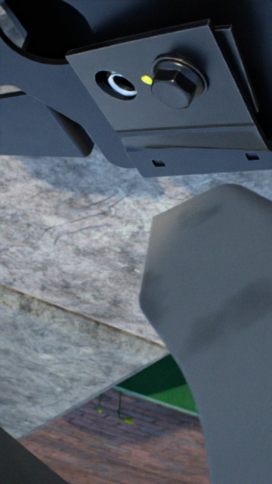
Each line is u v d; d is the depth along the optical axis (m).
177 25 0.224
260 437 0.064
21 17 0.295
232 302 0.082
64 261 0.530
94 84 0.269
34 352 0.708
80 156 0.342
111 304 0.576
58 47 0.303
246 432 0.065
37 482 0.131
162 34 0.227
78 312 0.604
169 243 0.103
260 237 0.091
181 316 0.085
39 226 0.494
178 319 0.085
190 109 0.256
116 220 0.466
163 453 4.737
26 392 0.830
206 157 0.290
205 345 0.078
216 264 0.091
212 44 0.220
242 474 0.062
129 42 0.237
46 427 4.816
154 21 0.243
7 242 0.525
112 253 0.504
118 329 0.644
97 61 0.255
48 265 0.542
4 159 0.434
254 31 0.236
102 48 0.247
